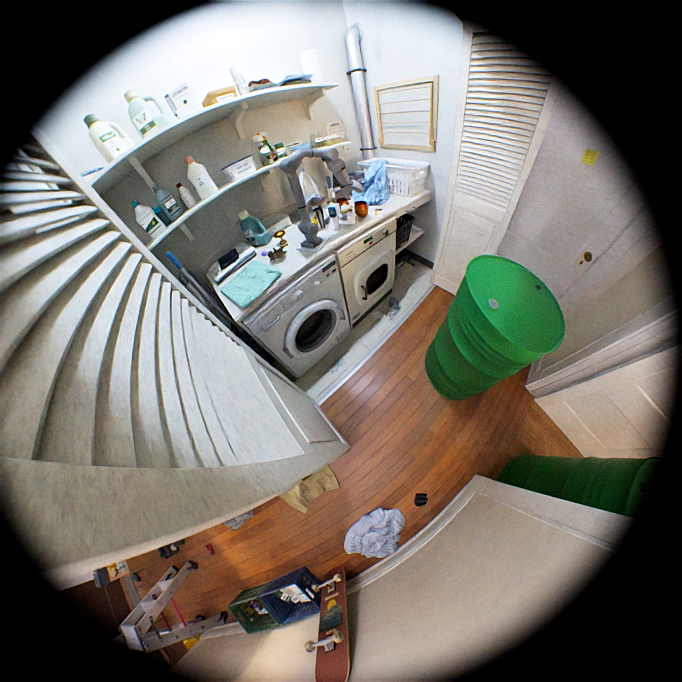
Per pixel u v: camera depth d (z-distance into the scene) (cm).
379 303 170.7
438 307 156.4
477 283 61.6
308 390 152.8
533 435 79.9
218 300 130.4
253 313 88.2
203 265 108.6
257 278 89.7
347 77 51.1
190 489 9.9
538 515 25.5
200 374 25.4
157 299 25.7
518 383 102.8
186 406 18.3
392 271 147.7
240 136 60.2
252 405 37.6
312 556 86.2
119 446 7.3
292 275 88.0
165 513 6.5
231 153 67.8
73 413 5.2
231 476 15.4
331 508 105.0
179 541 95.3
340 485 112.6
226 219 99.1
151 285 24.7
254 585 74.5
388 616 30.1
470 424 105.7
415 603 30.6
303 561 84.6
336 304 119.2
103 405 8.0
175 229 80.2
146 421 11.2
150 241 70.5
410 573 50.8
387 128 81.9
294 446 40.7
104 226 14.2
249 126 59.5
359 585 61.3
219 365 36.1
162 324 22.8
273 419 42.1
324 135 86.4
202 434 17.1
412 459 108.7
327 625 32.4
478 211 79.0
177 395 17.0
